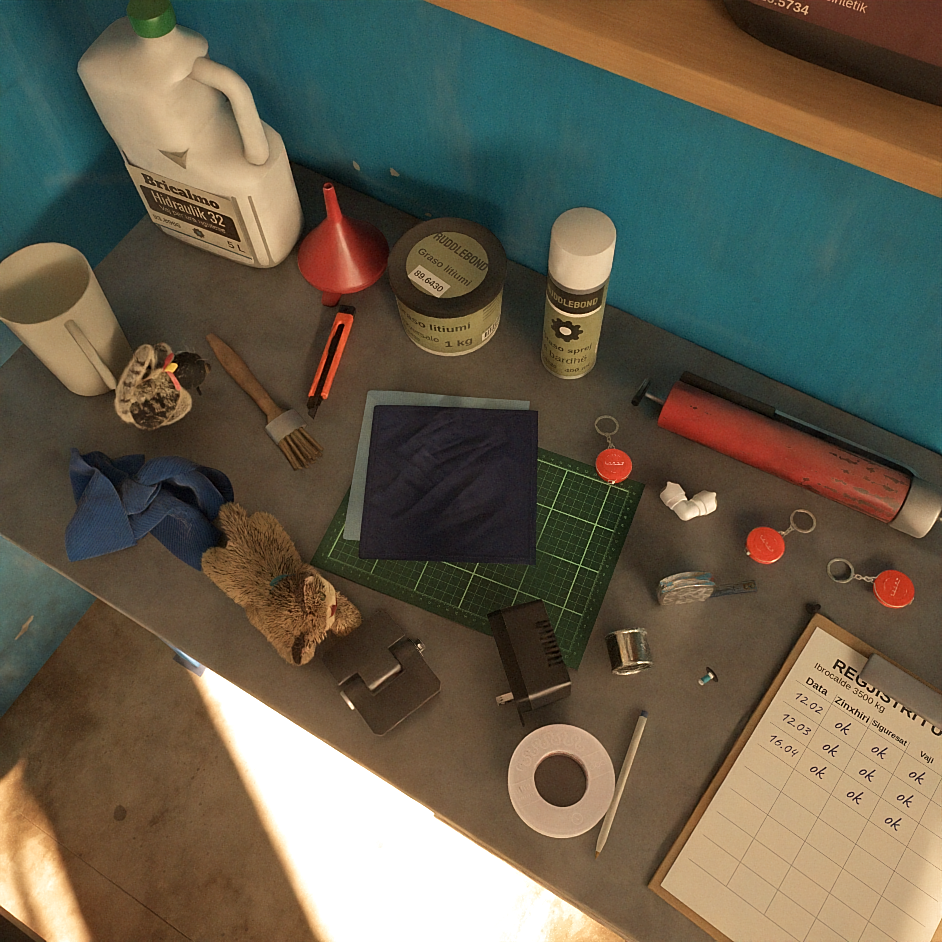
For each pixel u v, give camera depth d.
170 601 0.968
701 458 1.024
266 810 1.710
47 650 1.833
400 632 0.920
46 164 1.282
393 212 1.194
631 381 1.071
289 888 1.650
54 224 1.345
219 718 1.787
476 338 1.072
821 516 0.990
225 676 0.933
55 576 1.743
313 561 0.980
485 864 1.658
